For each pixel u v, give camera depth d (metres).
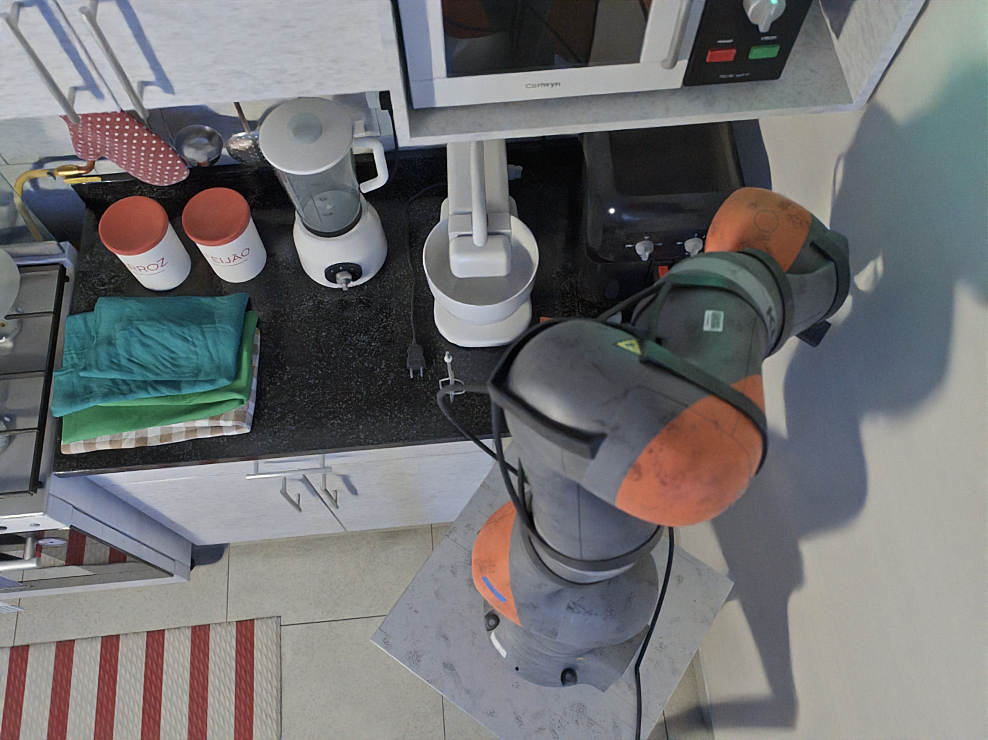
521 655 1.301
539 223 1.698
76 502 1.613
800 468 1.384
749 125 1.480
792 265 0.937
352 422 1.525
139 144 1.438
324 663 2.206
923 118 0.940
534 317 1.610
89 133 1.409
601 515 0.800
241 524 2.052
